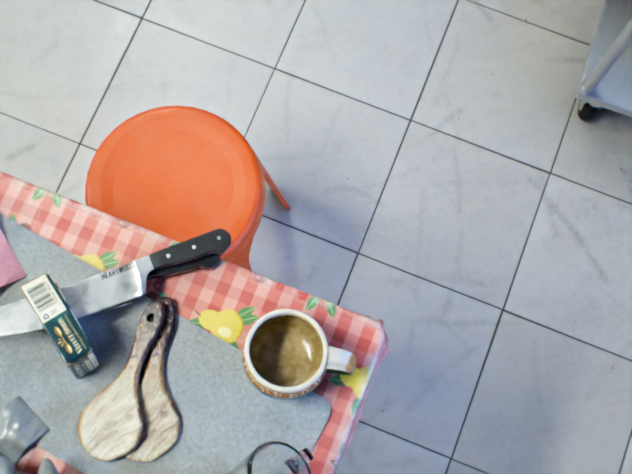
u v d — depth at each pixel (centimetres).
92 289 109.5
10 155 197.0
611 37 190.7
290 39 205.5
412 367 187.2
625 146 200.6
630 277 193.1
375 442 183.3
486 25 207.4
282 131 199.8
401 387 186.2
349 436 113.7
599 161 199.6
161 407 109.2
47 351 111.5
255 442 109.3
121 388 108.7
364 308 190.2
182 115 152.1
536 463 182.9
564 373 187.6
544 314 190.7
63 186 195.5
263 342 111.2
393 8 208.0
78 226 115.9
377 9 207.8
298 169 197.6
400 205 196.0
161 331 111.1
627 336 189.9
